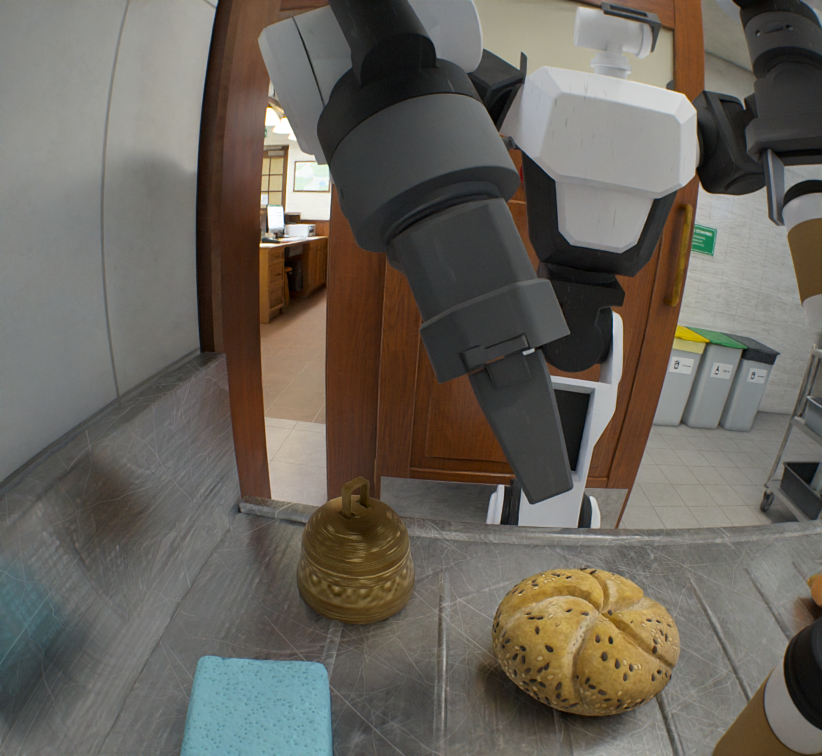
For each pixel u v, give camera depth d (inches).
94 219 6.73
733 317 112.88
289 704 6.08
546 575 9.33
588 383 27.57
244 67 10.19
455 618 10.17
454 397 55.21
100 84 5.66
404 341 52.58
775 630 8.82
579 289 26.26
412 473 59.01
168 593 8.82
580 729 7.11
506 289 6.07
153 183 8.41
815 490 62.76
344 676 8.28
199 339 12.26
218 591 10.00
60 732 4.09
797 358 115.42
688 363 100.12
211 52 9.15
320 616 9.82
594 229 23.20
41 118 4.55
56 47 4.12
